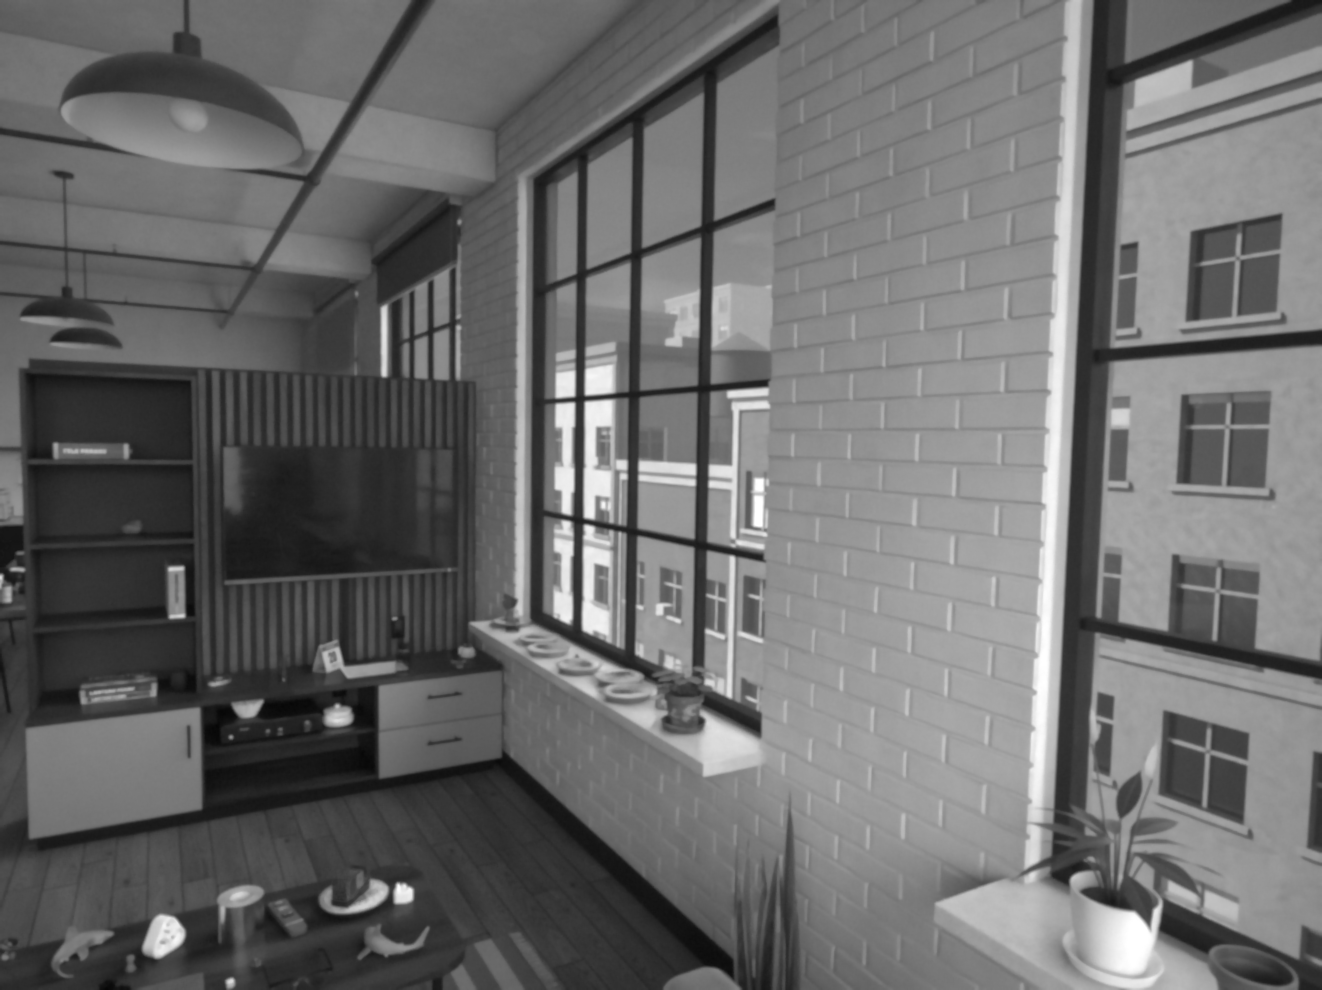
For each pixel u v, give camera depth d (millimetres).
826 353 2258
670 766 2992
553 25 3256
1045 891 1739
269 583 4167
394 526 4368
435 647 4597
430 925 2246
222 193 5594
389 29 3310
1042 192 1705
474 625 4138
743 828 2635
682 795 2927
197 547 3743
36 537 3636
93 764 3501
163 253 6236
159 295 8679
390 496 4349
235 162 2177
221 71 1800
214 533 4035
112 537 3727
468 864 3440
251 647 4172
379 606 4439
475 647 4700
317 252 6686
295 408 4173
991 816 1834
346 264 6797
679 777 2953
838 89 2204
